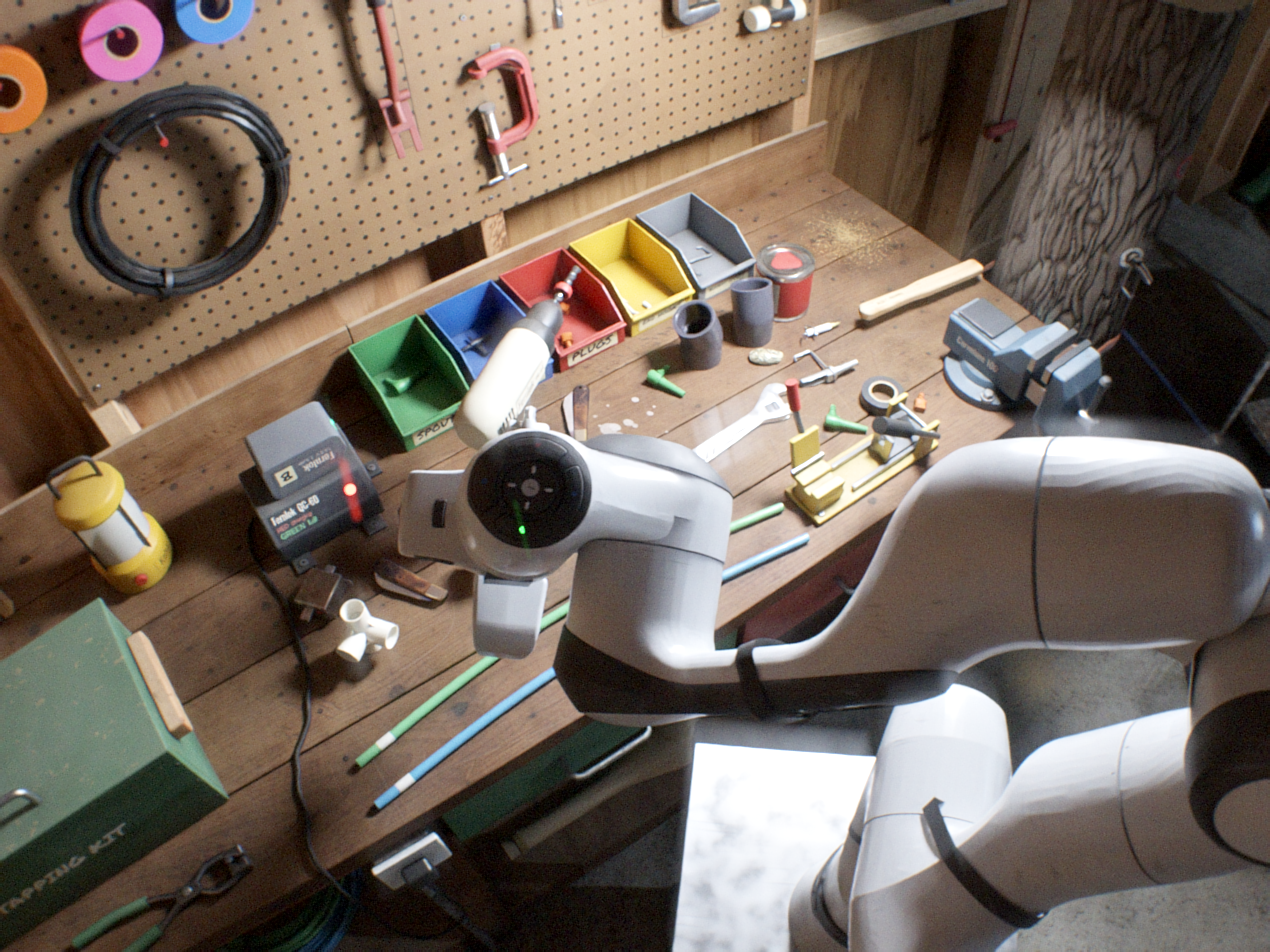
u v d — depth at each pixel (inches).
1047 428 45.76
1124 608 14.82
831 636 18.47
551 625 41.89
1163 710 73.28
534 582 26.55
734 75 52.80
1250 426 81.17
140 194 36.46
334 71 38.25
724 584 42.89
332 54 37.58
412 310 50.96
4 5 27.67
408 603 42.81
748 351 52.20
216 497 47.28
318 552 44.77
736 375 51.06
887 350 51.95
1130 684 75.12
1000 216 94.24
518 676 40.36
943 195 81.10
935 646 17.15
